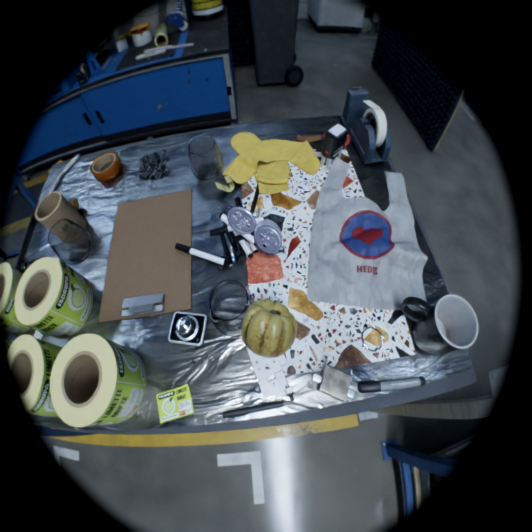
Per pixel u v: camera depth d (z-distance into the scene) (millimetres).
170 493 1025
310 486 1016
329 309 491
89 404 342
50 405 380
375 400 417
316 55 2644
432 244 1496
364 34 2976
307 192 622
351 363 445
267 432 1126
